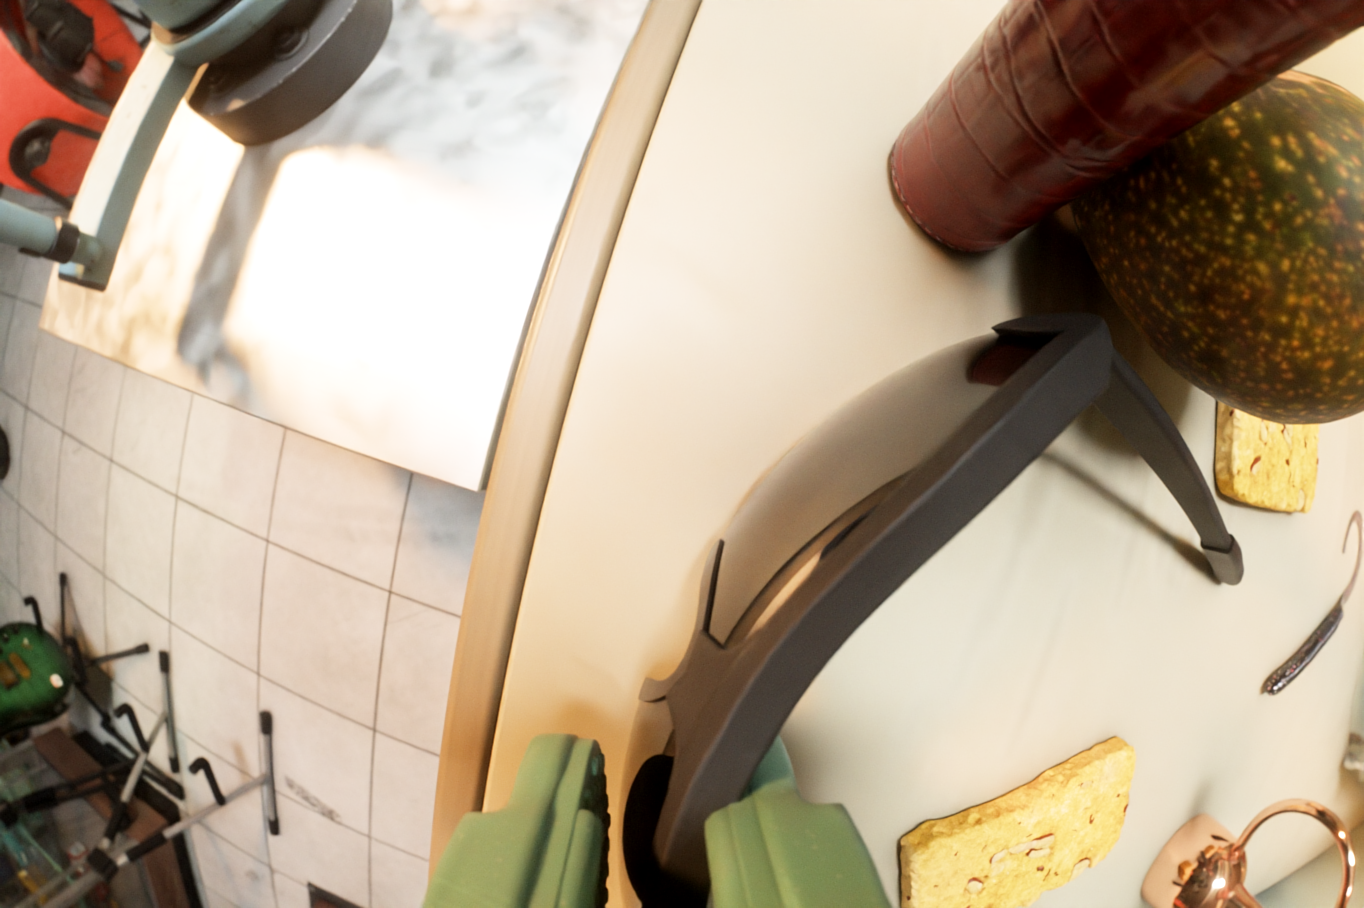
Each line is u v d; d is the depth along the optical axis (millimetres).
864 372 103
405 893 880
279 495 867
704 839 56
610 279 100
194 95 205
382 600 879
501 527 99
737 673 59
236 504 861
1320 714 117
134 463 843
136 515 844
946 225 94
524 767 65
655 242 101
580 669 101
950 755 105
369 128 257
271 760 865
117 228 178
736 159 101
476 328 261
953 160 79
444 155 259
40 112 370
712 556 89
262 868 859
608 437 101
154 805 785
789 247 102
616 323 101
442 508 884
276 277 255
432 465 261
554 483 100
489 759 101
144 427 845
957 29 104
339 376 258
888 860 104
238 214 252
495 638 99
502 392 262
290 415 256
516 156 261
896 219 103
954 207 88
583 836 52
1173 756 109
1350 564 116
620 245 100
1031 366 57
